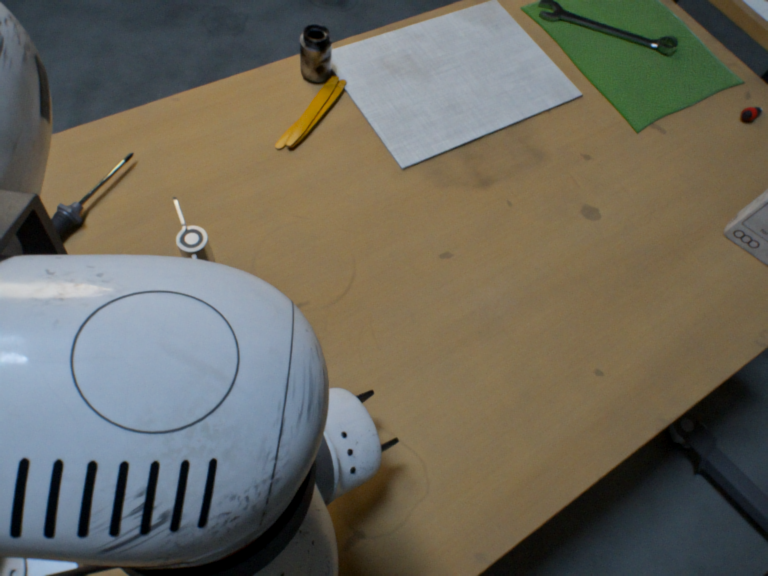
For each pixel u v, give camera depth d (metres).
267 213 0.590
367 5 1.963
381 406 0.511
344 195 0.613
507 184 0.650
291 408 0.127
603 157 0.689
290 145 0.623
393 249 0.589
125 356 0.111
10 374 0.103
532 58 0.749
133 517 0.109
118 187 0.580
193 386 0.114
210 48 1.772
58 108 1.589
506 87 0.717
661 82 0.766
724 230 0.658
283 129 0.644
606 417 0.535
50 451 0.102
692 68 0.788
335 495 0.368
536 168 0.667
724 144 0.727
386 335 0.544
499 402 0.528
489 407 0.524
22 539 0.104
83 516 0.105
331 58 0.667
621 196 0.664
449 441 0.505
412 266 0.583
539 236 0.622
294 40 1.837
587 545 1.236
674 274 0.622
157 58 1.723
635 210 0.657
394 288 0.568
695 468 1.349
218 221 0.577
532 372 0.546
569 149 0.688
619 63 0.773
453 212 0.622
